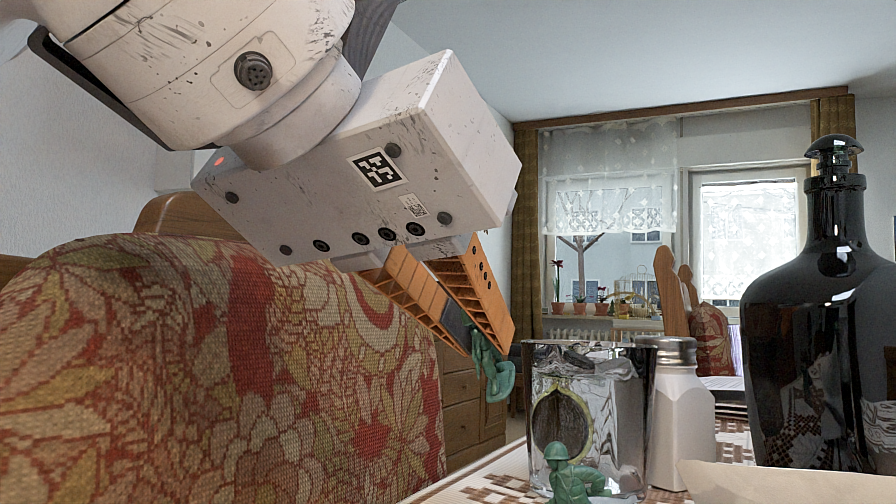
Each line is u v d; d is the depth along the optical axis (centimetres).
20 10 19.5
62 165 194.5
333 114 22.9
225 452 31.5
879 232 475.3
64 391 25.9
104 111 207.4
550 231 587.8
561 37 391.9
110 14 18.1
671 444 39.8
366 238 26.9
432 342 54.6
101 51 19.1
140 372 28.1
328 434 39.2
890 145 478.0
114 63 19.3
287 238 28.8
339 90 23.0
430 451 50.6
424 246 27.1
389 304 48.5
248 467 32.7
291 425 36.2
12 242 181.2
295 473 36.0
